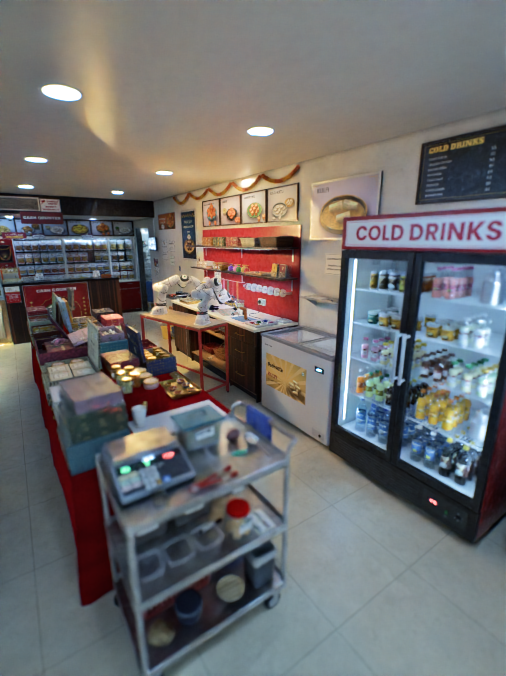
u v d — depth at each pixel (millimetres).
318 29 1377
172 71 1714
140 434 1631
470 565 2045
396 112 2292
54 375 2551
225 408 2397
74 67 1669
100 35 1409
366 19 1316
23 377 4888
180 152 3313
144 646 1363
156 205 7354
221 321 4149
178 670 1555
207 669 1558
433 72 1741
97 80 1806
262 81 1829
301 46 1498
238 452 1649
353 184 3208
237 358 4282
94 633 1703
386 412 2866
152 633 1528
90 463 1761
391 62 1639
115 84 1854
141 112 2265
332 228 3492
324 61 1626
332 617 1769
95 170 4148
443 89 1941
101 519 1782
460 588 1911
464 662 1578
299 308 4118
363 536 2248
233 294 5181
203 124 2509
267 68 1690
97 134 2732
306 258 3893
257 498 1871
